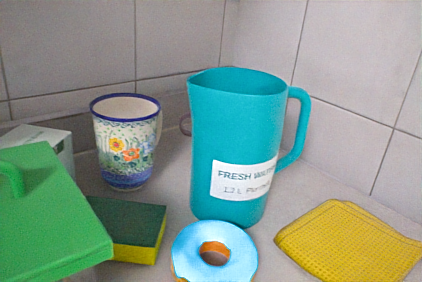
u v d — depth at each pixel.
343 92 0.586
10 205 0.250
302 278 0.387
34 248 0.218
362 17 0.534
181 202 0.485
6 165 0.243
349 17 0.548
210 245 0.395
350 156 0.604
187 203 0.484
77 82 0.542
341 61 0.575
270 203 0.503
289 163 0.487
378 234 0.447
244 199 0.419
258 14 0.678
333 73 0.591
